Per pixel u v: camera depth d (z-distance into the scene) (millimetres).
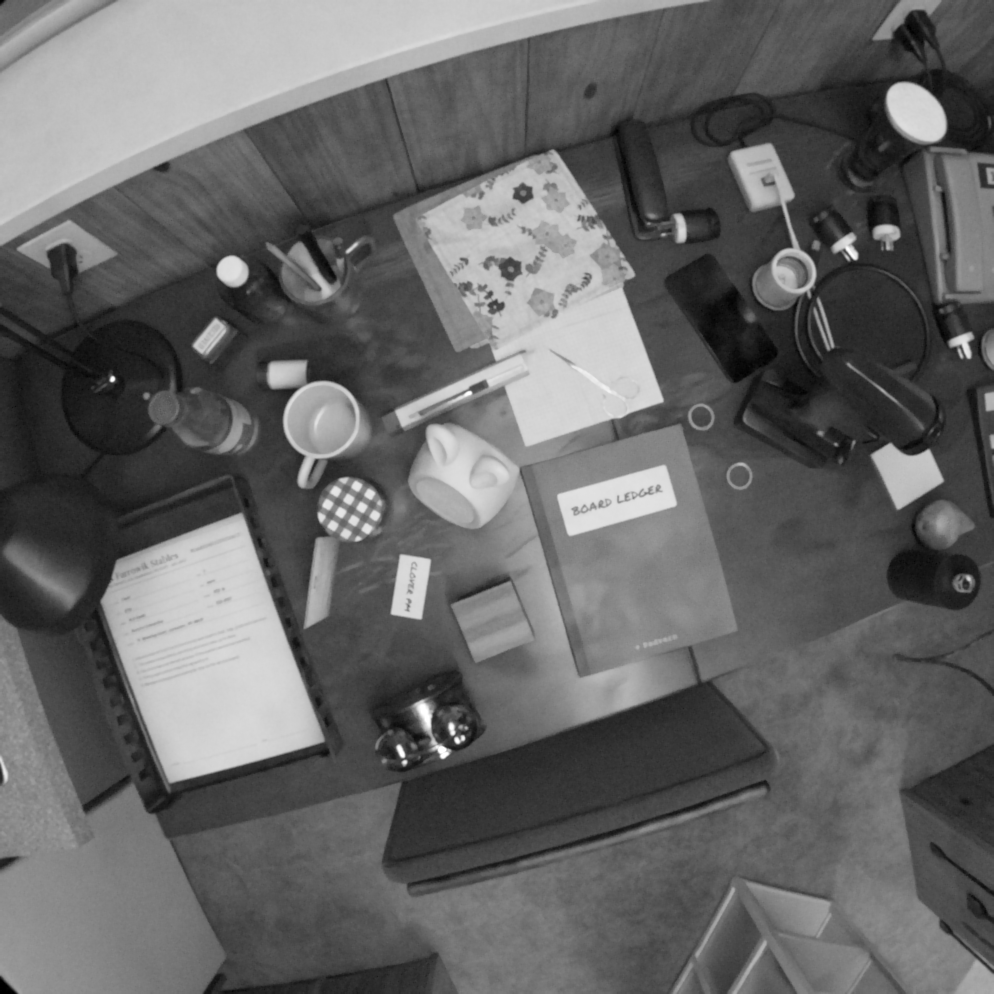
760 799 1629
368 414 885
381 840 1626
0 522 480
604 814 746
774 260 828
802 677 1638
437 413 895
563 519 887
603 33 689
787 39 777
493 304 904
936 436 650
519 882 1622
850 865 1621
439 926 1618
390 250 913
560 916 1619
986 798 1397
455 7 618
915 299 903
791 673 1639
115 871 1314
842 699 1636
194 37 618
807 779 1630
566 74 754
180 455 904
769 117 904
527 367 894
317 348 909
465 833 766
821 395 714
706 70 821
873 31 783
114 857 1335
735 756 766
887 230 876
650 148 865
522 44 673
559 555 886
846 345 909
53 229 675
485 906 1620
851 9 719
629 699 894
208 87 615
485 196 910
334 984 1557
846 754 1632
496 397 906
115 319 910
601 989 1611
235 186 761
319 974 1613
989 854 1193
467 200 909
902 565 866
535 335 908
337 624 897
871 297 911
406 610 896
